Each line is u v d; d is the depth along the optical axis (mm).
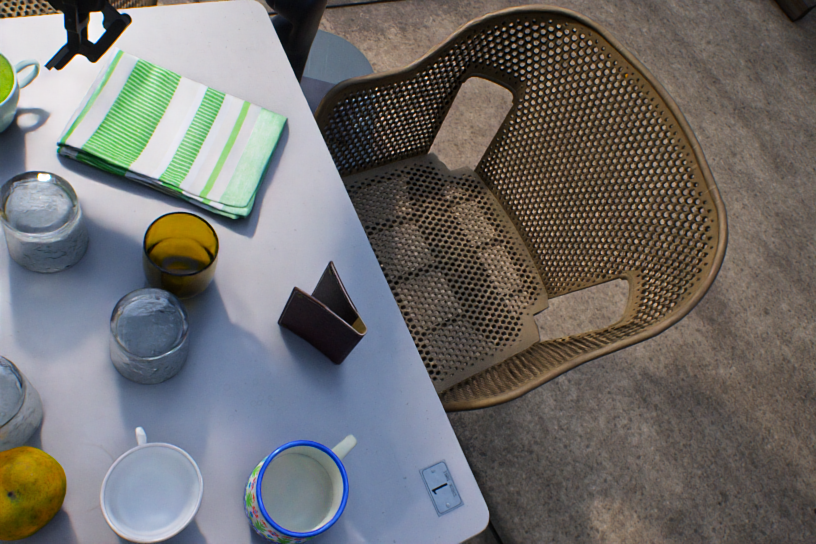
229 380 757
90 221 777
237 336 780
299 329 786
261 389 764
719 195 1052
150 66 867
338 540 727
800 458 1943
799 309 2191
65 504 657
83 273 751
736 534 1769
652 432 1811
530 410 1715
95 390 707
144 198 810
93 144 790
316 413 774
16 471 597
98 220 781
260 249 833
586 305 1910
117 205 795
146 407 716
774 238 2291
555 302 1878
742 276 2165
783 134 2546
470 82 2112
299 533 622
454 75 1234
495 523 1565
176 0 1864
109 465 683
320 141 928
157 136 839
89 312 736
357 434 780
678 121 1086
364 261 875
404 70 1146
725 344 2024
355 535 734
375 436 786
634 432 1792
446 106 1277
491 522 1563
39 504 597
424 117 1271
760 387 2001
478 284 1275
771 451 1919
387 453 783
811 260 2308
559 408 1746
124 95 839
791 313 2171
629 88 2356
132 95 845
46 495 602
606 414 1786
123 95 838
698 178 1075
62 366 705
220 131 872
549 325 1840
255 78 934
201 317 775
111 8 671
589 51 2365
